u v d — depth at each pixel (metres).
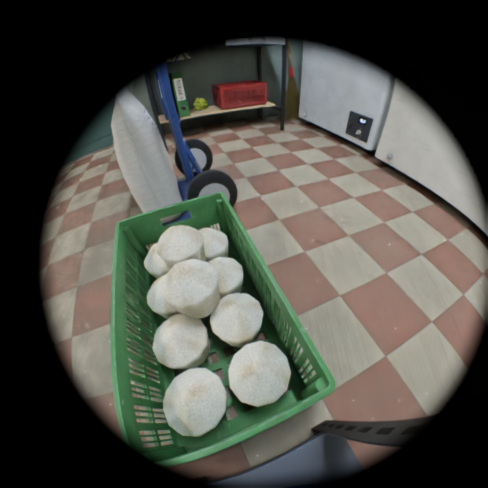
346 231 0.776
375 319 0.544
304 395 0.385
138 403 0.299
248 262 0.548
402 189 0.992
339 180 1.035
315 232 0.774
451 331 0.507
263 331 0.522
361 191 0.967
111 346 0.306
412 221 0.820
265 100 1.514
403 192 0.973
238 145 1.369
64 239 0.781
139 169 0.613
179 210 0.577
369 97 1.018
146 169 0.623
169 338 0.377
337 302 0.580
